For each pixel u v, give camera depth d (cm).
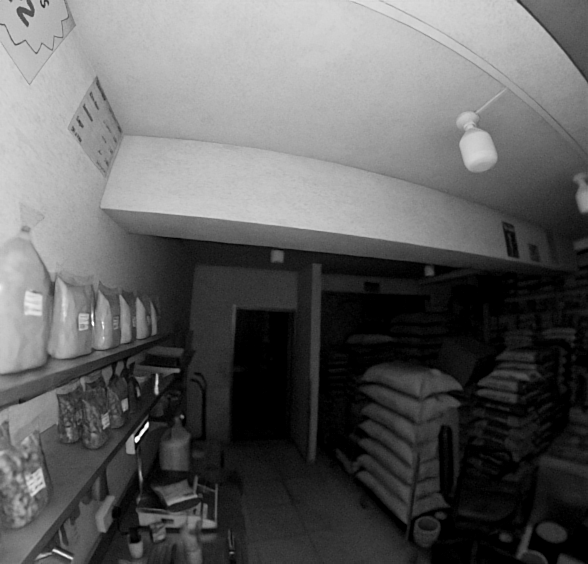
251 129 90.1
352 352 381.5
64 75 43.0
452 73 57.4
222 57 58.4
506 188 114.6
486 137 65.0
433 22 41.2
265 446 305.7
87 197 69.5
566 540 56.6
